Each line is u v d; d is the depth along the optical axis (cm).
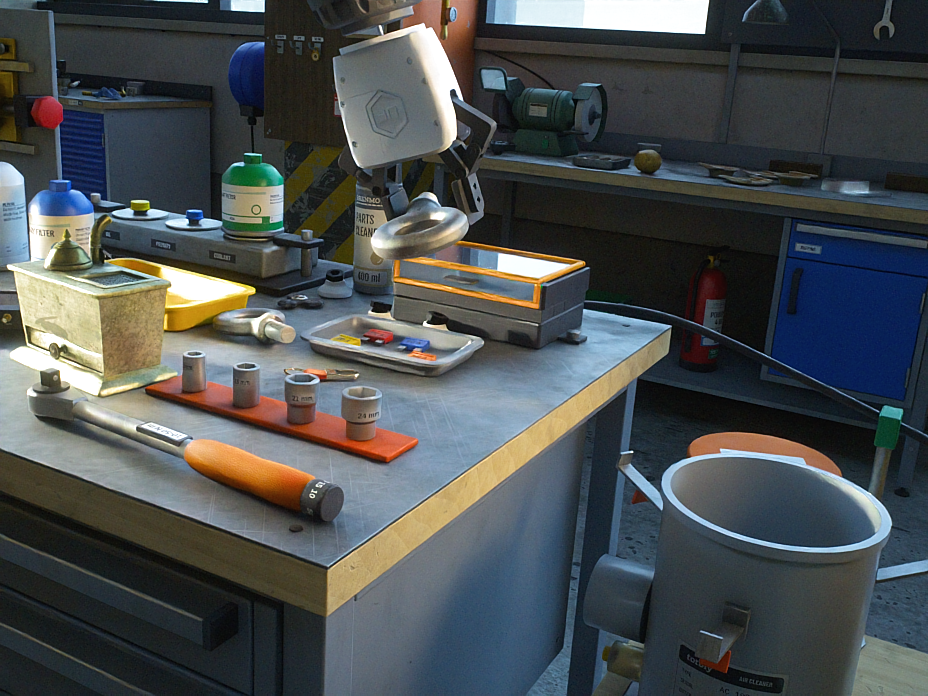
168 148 457.9
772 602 81.3
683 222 380.9
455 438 87.3
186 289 127.0
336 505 70.3
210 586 75.7
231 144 481.7
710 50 360.5
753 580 81.3
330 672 73.3
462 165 81.2
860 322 290.2
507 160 330.3
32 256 130.0
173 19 480.2
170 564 78.3
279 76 360.9
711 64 359.6
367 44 77.8
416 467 80.6
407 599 91.9
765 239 367.3
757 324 375.8
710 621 84.2
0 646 91.7
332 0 76.2
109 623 82.8
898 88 334.5
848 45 331.5
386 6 76.5
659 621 90.1
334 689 74.3
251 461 73.0
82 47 515.9
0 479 79.8
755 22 323.9
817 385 121.0
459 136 83.9
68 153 439.7
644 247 390.8
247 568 68.0
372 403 82.7
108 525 74.4
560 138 355.4
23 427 83.3
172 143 459.6
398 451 82.4
